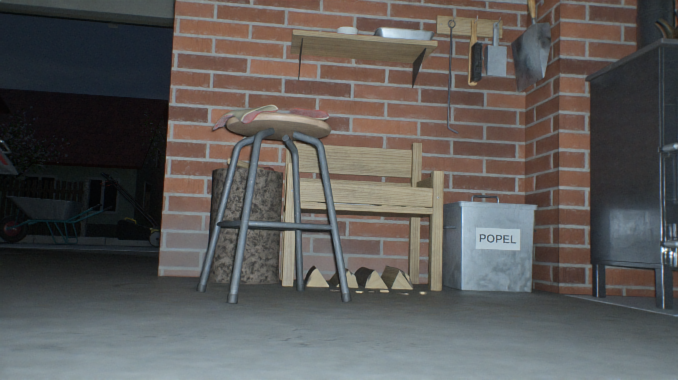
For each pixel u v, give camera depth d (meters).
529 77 2.430
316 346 0.888
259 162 2.424
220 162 2.398
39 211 8.056
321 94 2.478
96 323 1.046
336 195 2.080
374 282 2.099
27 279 1.961
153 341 0.885
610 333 1.172
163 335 0.941
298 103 2.461
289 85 2.463
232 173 1.709
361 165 2.442
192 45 2.427
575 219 2.249
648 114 1.821
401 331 1.075
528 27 2.617
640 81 1.869
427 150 2.511
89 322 1.055
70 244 8.123
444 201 2.502
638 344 1.047
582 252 2.241
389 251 2.453
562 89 2.292
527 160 2.544
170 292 1.662
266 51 2.464
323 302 1.535
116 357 0.763
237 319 1.154
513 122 2.572
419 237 2.427
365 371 0.729
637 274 2.259
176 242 2.348
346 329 1.073
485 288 2.180
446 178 2.512
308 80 2.479
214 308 1.321
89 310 1.219
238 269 1.438
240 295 1.644
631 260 1.868
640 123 1.857
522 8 2.626
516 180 2.555
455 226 2.249
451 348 0.918
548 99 2.384
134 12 6.040
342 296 1.561
